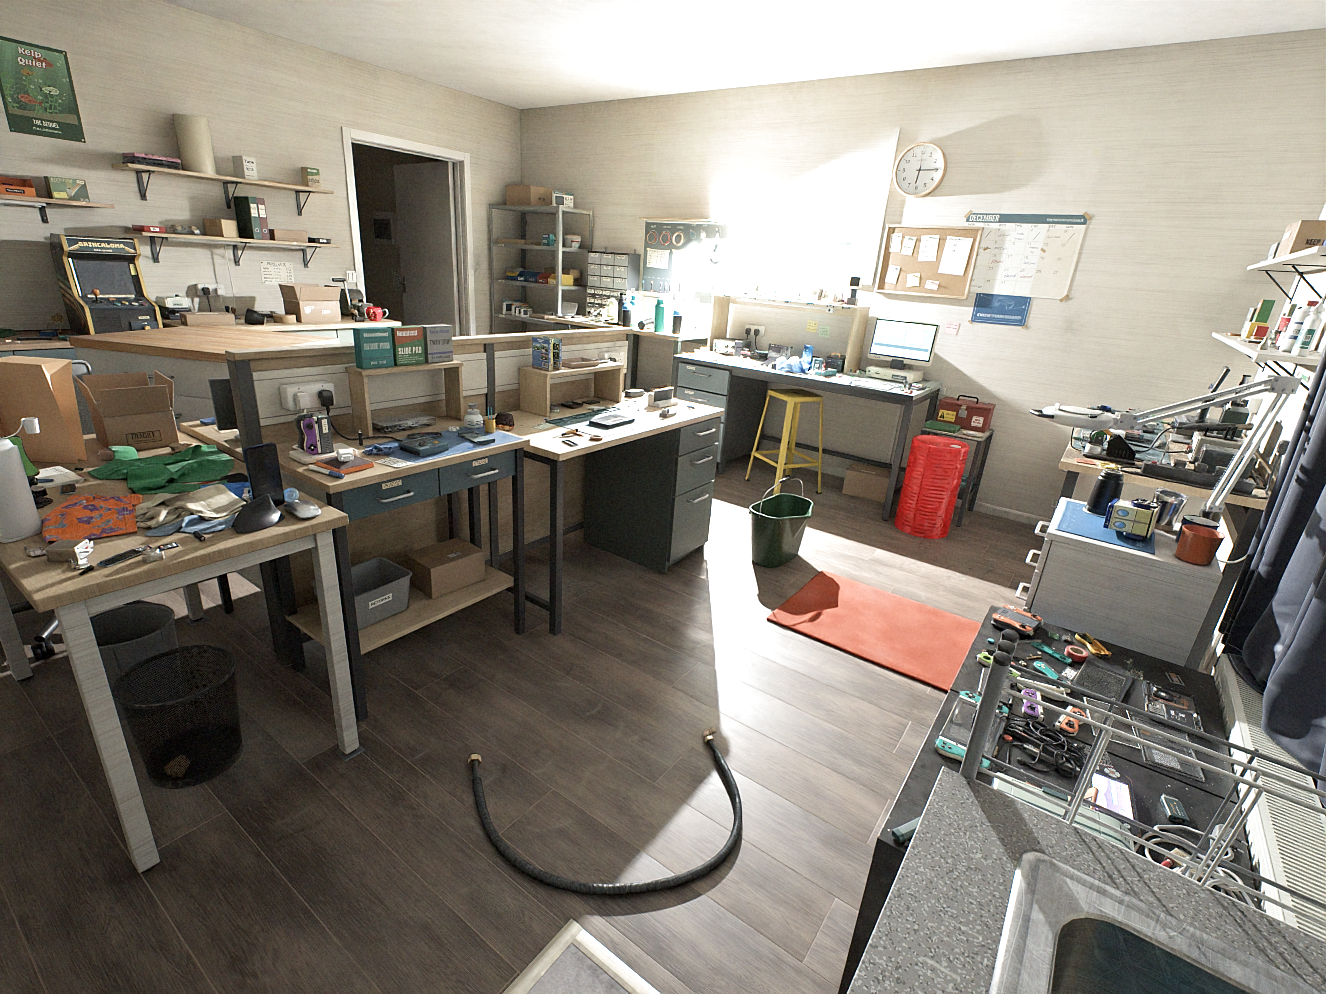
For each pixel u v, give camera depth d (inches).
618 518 120.98
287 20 144.97
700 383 171.04
